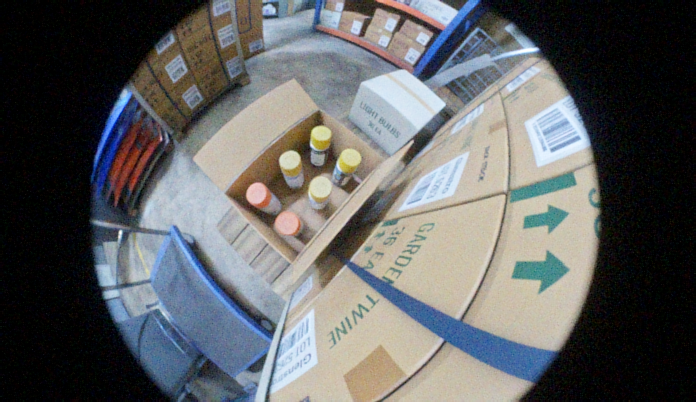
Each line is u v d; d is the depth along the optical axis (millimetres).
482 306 56
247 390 445
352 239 473
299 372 116
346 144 522
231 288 611
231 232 530
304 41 947
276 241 438
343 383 76
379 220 403
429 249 146
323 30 966
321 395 71
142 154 345
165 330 270
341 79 917
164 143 495
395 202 403
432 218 187
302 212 597
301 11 1192
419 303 97
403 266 161
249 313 611
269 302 647
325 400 64
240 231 539
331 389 74
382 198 595
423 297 104
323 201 458
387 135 622
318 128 439
